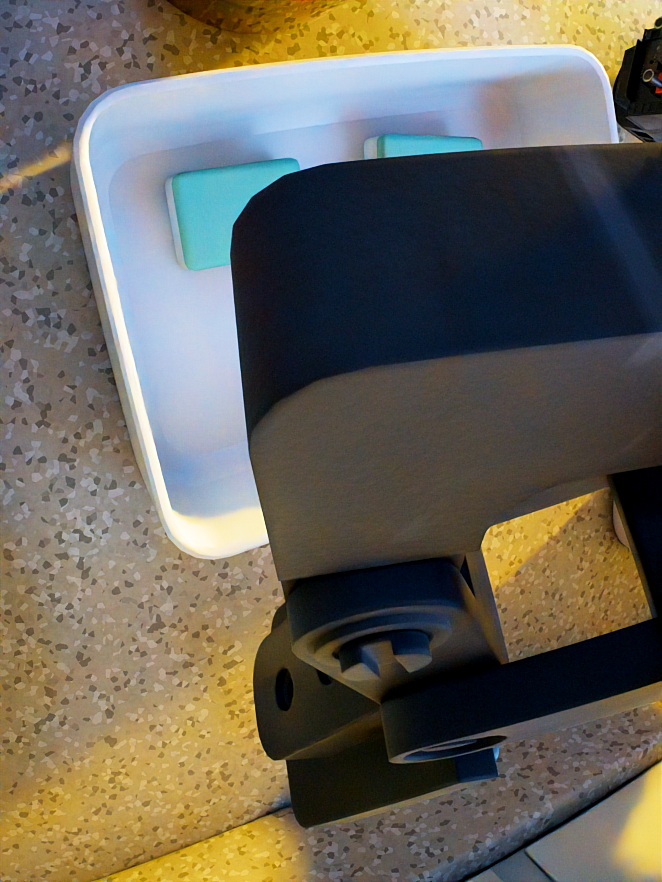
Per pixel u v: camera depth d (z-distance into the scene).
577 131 0.216
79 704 0.227
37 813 0.229
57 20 0.182
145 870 0.244
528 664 0.060
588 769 0.257
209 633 0.241
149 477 0.171
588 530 0.302
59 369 0.205
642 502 0.062
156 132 0.194
